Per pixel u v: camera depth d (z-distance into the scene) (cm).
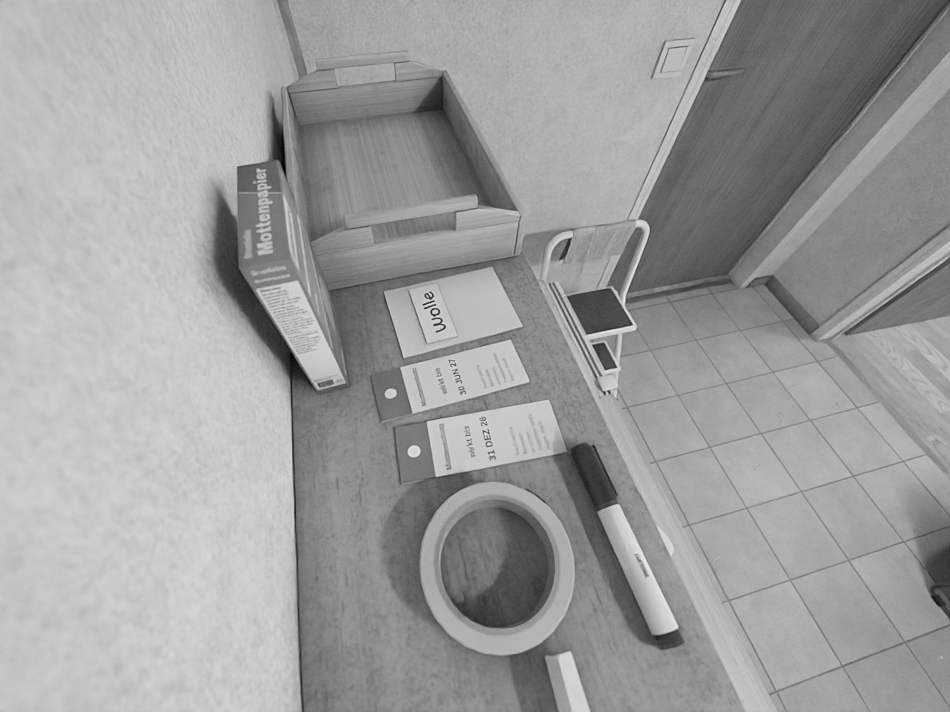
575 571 27.6
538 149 114.9
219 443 20.6
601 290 147.8
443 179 50.6
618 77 103.4
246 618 19.6
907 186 149.8
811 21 113.8
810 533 146.8
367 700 23.8
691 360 186.9
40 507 10.4
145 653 12.9
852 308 175.6
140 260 17.0
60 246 12.9
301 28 79.6
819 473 159.0
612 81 103.9
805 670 125.0
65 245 13.1
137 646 12.6
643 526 29.3
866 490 155.7
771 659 126.4
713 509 150.8
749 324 199.1
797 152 154.8
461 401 34.5
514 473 31.2
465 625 23.9
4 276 10.8
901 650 128.2
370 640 25.3
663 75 105.2
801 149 154.0
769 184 165.9
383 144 54.6
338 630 25.6
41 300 11.8
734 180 158.9
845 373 184.5
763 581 138.1
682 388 178.7
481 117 103.2
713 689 24.3
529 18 87.8
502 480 30.9
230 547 19.5
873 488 156.1
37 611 9.8
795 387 180.0
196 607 16.0
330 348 29.9
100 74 16.9
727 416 171.7
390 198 48.3
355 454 31.8
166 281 18.7
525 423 33.3
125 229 16.4
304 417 33.4
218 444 20.4
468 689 24.1
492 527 29.1
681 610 26.5
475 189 49.6
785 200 177.1
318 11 78.1
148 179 19.0
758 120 137.7
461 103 51.2
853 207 168.0
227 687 16.9
